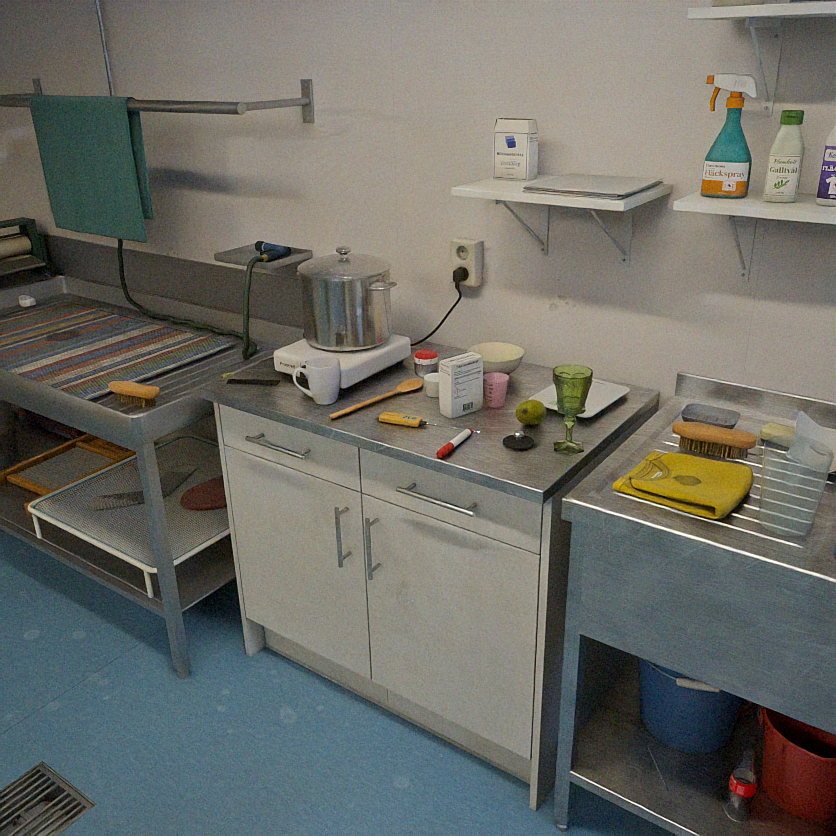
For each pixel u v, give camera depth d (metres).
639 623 1.593
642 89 1.850
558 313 2.167
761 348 1.890
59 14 2.935
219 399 2.122
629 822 1.972
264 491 2.209
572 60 1.920
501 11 1.980
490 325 2.306
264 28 2.417
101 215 2.649
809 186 1.719
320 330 2.134
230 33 2.500
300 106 2.437
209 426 3.248
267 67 2.461
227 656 2.546
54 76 3.071
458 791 2.066
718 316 1.923
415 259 2.381
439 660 2.025
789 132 1.576
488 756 2.140
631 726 1.984
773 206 1.599
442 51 2.107
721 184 1.680
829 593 1.342
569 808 1.921
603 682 2.227
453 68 2.105
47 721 2.315
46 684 2.451
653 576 1.537
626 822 1.973
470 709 2.020
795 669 1.431
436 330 2.333
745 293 1.869
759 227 1.804
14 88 3.244
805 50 1.641
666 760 1.887
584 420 1.915
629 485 1.615
